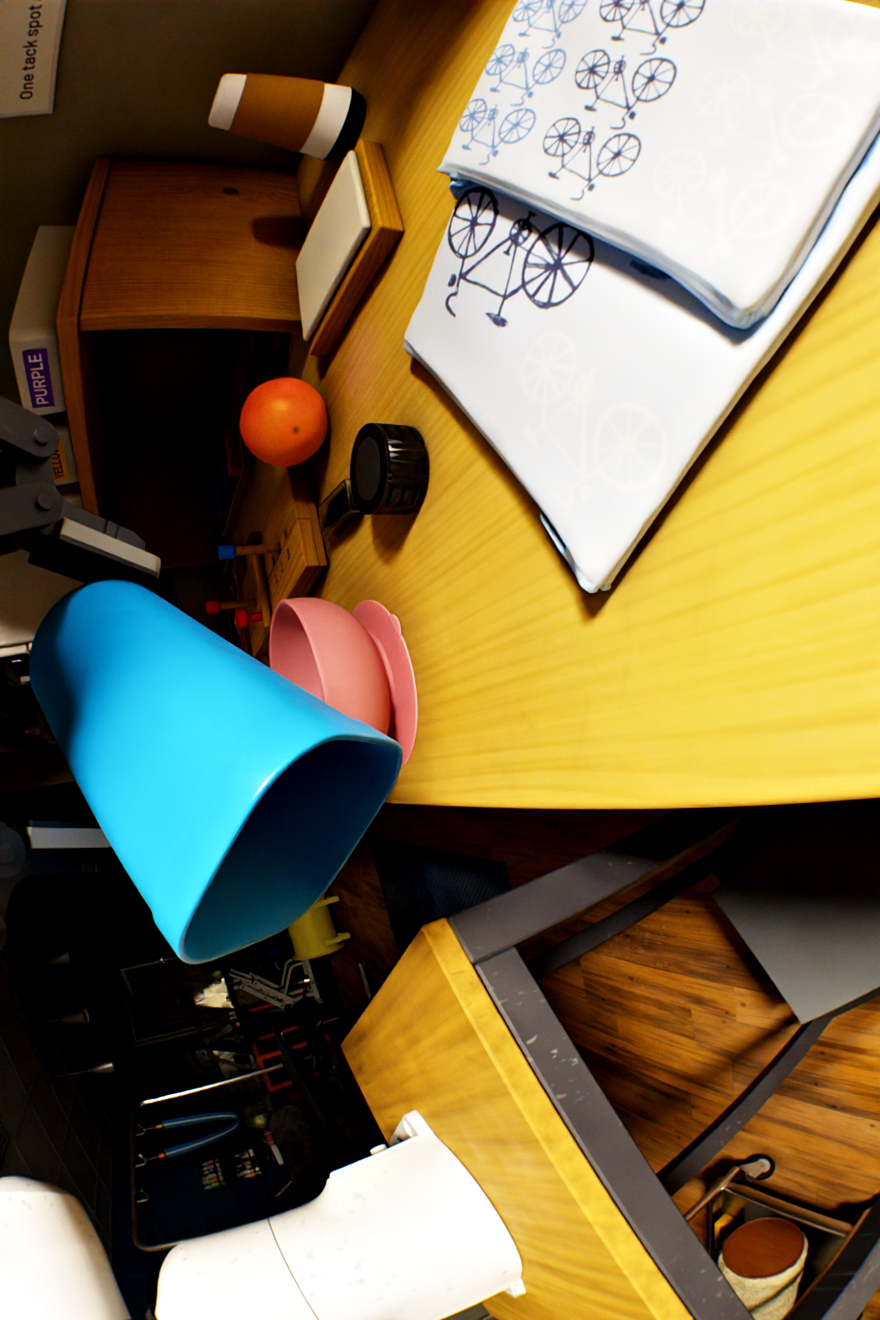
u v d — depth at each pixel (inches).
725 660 5.60
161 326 12.52
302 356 16.08
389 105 9.21
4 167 9.85
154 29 7.41
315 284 12.22
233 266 13.40
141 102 10.04
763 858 25.56
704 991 40.27
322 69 10.98
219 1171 129.39
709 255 3.98
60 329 10.82
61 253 11.51
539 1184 7.80
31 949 150.55
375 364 11.71
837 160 2.53
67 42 6.46
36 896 177.54
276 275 14.07
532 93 5.13
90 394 16.25
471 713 10.33
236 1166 135.82
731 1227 28.63
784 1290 18.68
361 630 12.19
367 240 9.92
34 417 4.38
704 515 5.53
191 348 24.13
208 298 12.84
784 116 2.71
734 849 31.33
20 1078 97.27
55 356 12.07
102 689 4.39
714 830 14.46
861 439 3.80
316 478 16.03
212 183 13.56
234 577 27.53
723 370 4.48
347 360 13.04
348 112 9.92
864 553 4.03
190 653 4.56
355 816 5.86
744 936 26.69
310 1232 9.15
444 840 79.13
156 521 29.86
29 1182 8.12
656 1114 45.36
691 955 41.55
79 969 206.39
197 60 9.21
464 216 7.46
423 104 8.10
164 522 30.09
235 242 13.59
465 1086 9.97
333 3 8.34
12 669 29.34
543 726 8.55
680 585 5.98
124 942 251.85
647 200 4.39
